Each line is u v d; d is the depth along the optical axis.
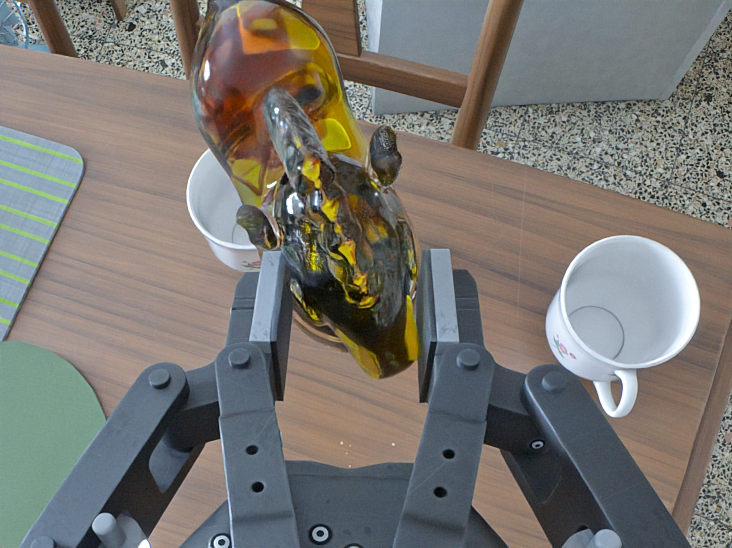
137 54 1.266
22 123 0.454
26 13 1.305
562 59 1.043
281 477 0.112
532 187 0.407
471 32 0.990
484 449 0.403
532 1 0.925
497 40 0.536
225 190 0.406
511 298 0.405
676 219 0.395
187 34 0.649
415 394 0.410
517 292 0.405
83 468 0.125
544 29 0.979
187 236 0.434
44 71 0.455
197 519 0.423
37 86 0.455
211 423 0.142
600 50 1.019
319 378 0.418
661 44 0.999
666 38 0.985
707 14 0.932
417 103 1.162
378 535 0.112
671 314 0.354
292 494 0.118
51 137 0.451
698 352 0.389
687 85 1.128
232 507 0.111
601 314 0.391
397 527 0.112
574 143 1.150
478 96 0.602
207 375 0.140
